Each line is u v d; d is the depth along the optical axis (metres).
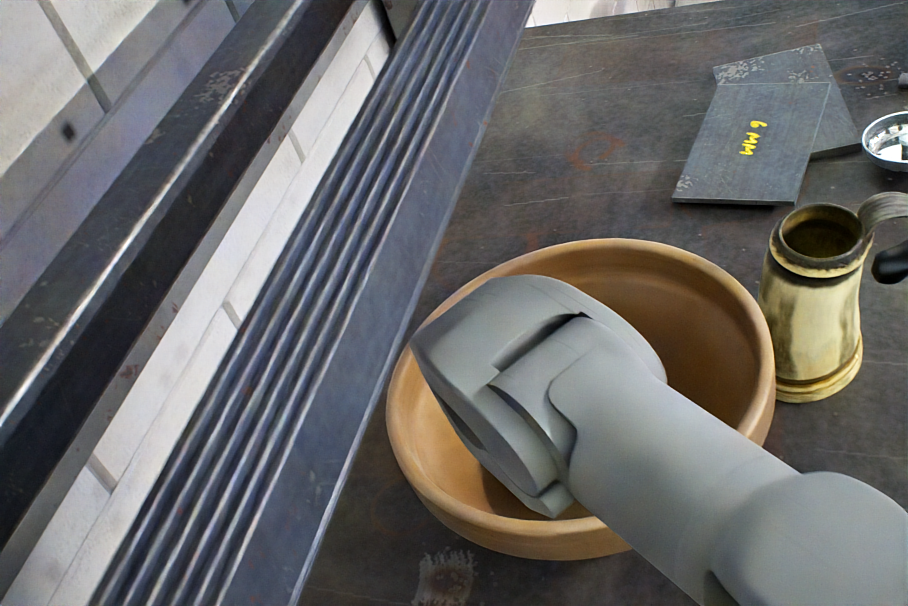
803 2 1.253
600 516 0.433
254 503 0.330
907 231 0.922
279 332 0.370
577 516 0.790
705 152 1.066
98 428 0.720
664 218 1.033
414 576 0.805
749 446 0.405
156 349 0.821
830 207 0.755
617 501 0.416
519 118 1.248
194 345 0.868
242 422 0.342
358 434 0.390
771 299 0.760
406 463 0.720
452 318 0.527
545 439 0.448
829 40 1.178
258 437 0.342
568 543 0.648
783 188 0.989
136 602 0.297
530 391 0.451
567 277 0.856
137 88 0.810
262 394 0.353
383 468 0.897
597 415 0.431
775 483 0.382
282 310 0.375
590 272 0.850
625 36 1.318
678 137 1.126
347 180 0.424
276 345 0.365
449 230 1.123
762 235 0.973
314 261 0.396
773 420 0.814
